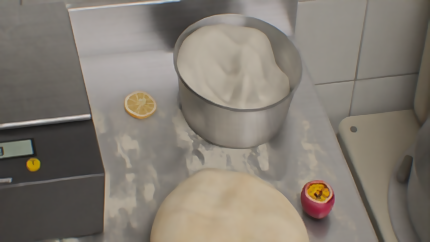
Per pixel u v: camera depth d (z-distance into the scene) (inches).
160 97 79.58
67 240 70.65
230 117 75.00
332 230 73.11
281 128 78.66
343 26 87.14
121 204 72.93
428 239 80.21
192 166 75.60
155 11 81.10
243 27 80.75
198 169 75.50
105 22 80.55
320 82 89.29
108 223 71.84
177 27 82.22
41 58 73.93
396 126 88.99
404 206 83.39
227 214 69.23
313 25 86.41
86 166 68.93
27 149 69.33
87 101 71.82
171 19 81.76
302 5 85.26
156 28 81.83
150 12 81.04
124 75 80.70
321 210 72.58
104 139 76.51
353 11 86.67
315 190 73.45
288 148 77.48
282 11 83.75
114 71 80.87
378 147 87.33
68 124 71.06
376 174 85.47
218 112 74.98
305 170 76.30
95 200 69.49
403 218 82.63
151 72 81.14
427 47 86.51
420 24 88.84
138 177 74.57
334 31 87.17
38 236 69.80
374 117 89.42
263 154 76.88
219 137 76.37
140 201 73.25
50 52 74.38
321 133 78.69
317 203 72.55
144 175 74.73
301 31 86.42
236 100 78.02
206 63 78.28
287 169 76.21
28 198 68.17
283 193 74.79
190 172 75.24
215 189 70.76
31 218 68.98
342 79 89.68
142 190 73.86
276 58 80.45
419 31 89.16
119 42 81.66
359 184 85.24
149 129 77.48
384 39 88.72
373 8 86.99
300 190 75.09
